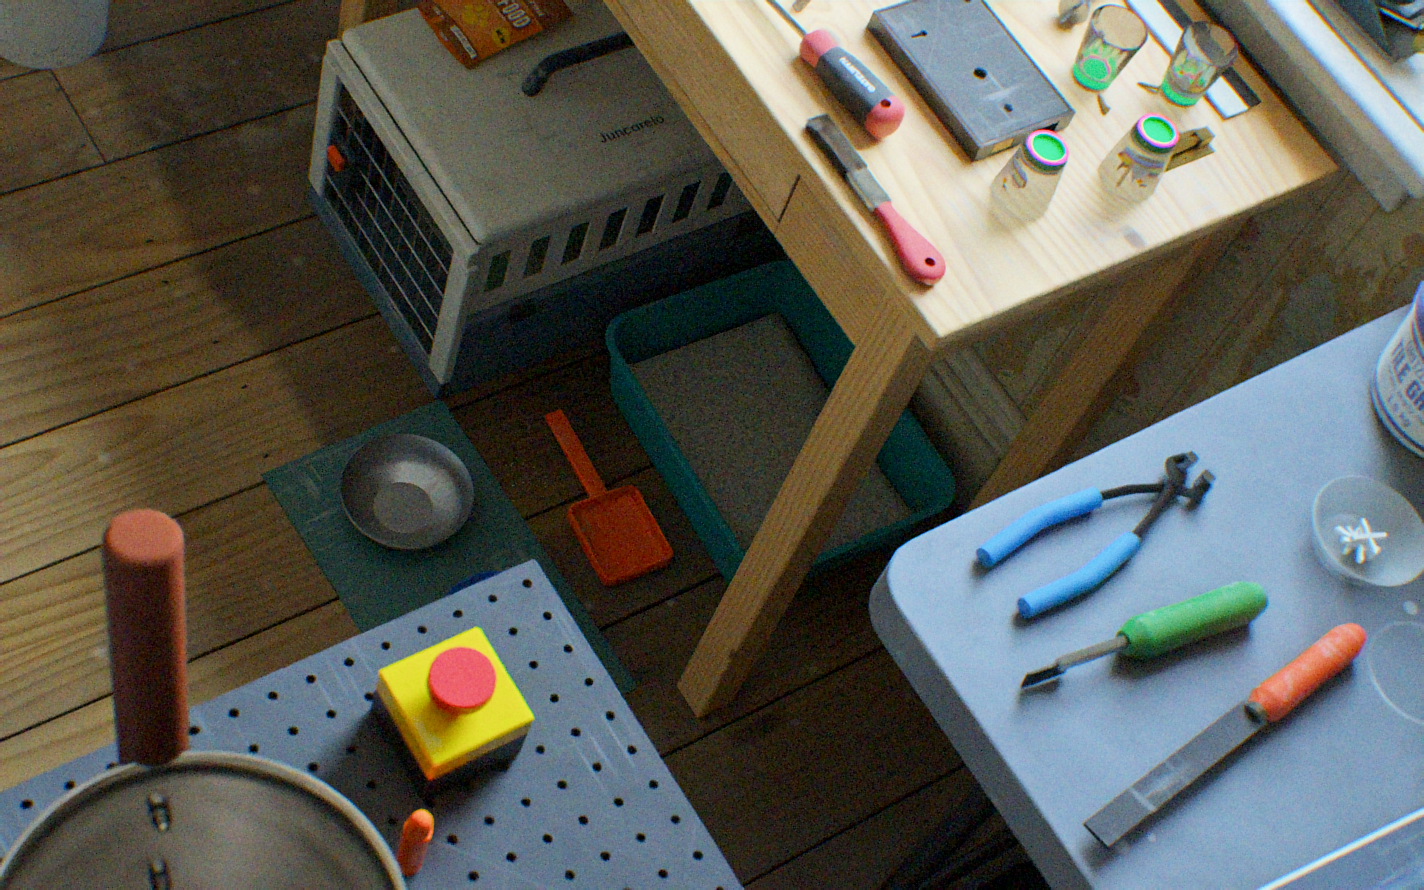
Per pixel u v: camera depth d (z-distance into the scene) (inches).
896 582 55.40
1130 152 63.71
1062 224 63.71
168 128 95.61
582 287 89.50
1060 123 65.37
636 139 86.54
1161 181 65.71
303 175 96.05
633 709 85.72
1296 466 60.86
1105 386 78.50
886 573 55.72
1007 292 61.72
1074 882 52.64
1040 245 63.03
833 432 68.64
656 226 89.76
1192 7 70.44
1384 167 67.32
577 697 50.64
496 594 51.59
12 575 82.31
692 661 84.46
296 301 92.30
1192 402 80.13
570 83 87.30
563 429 91.16
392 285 91.10
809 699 87.95
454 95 85.43
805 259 66.81
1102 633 56.12
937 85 64.50
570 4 89.68
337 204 92.87
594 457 91.74
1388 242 69.06
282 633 83.76
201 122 96.25
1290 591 58.39
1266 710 55.08
